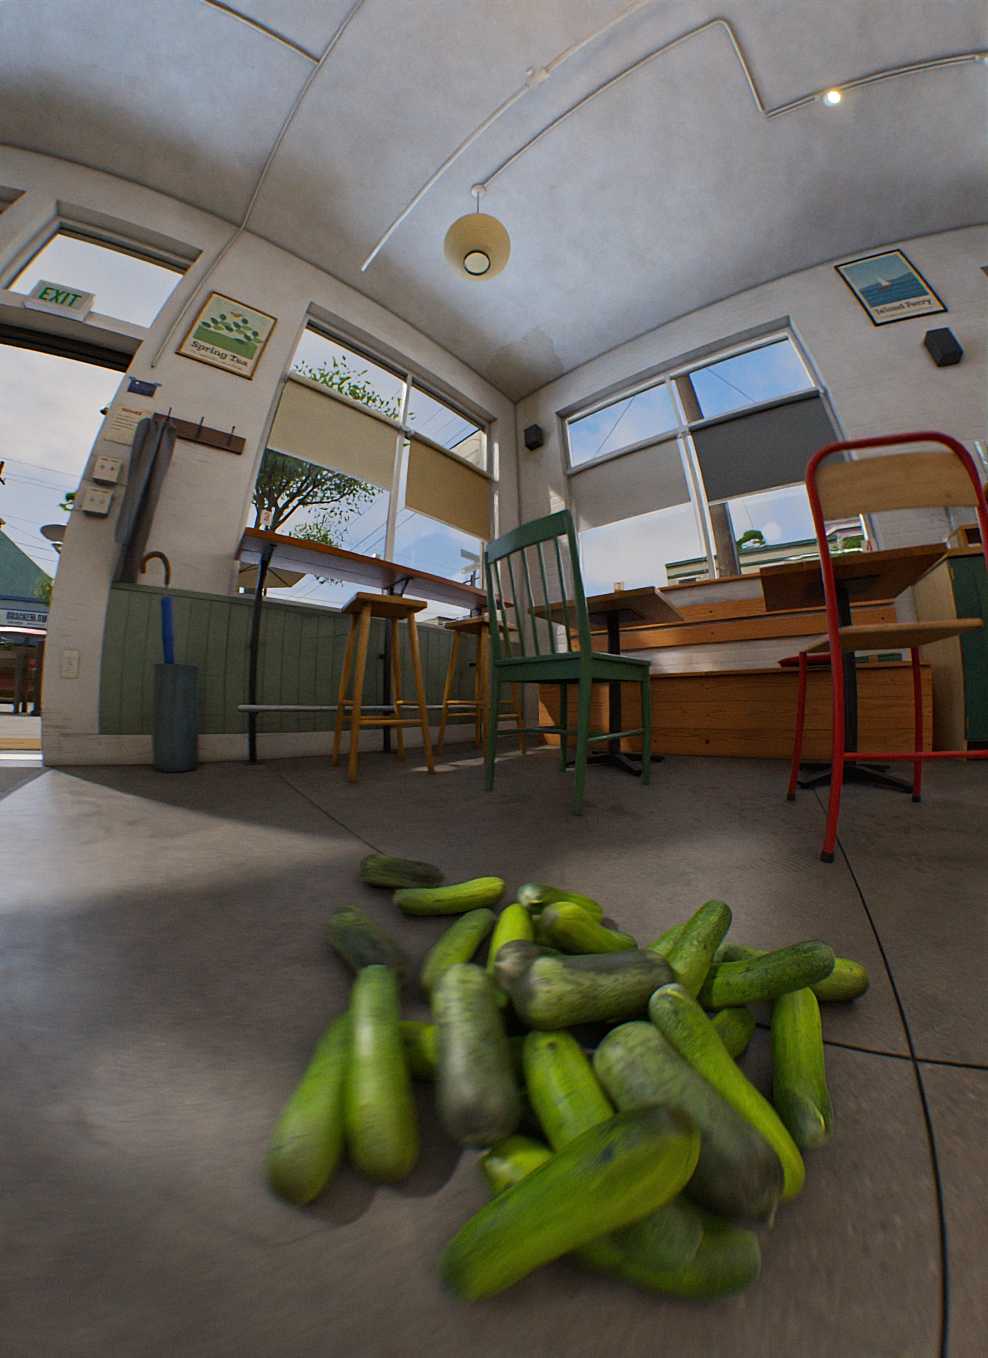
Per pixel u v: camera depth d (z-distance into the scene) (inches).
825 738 47.10
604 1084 5.31
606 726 80.43
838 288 41.19
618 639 62.51
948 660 32.95
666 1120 2.85
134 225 26.93
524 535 41.80
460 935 13.56
